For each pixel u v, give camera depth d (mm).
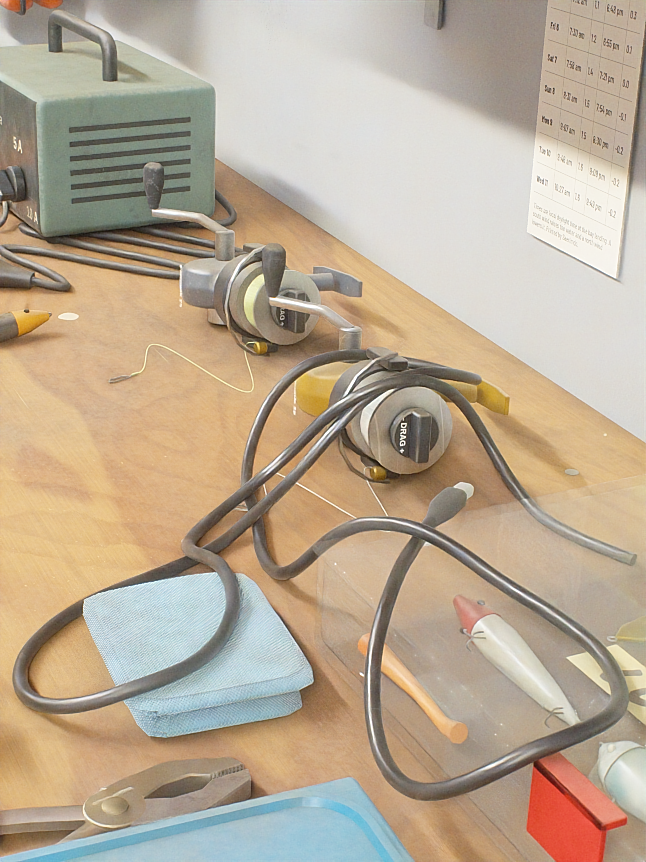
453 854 598
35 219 1238
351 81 1244
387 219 1222
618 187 939
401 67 1167
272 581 780
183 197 1279
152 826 474
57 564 788
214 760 630
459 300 1138
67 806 601
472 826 613
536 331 1051
